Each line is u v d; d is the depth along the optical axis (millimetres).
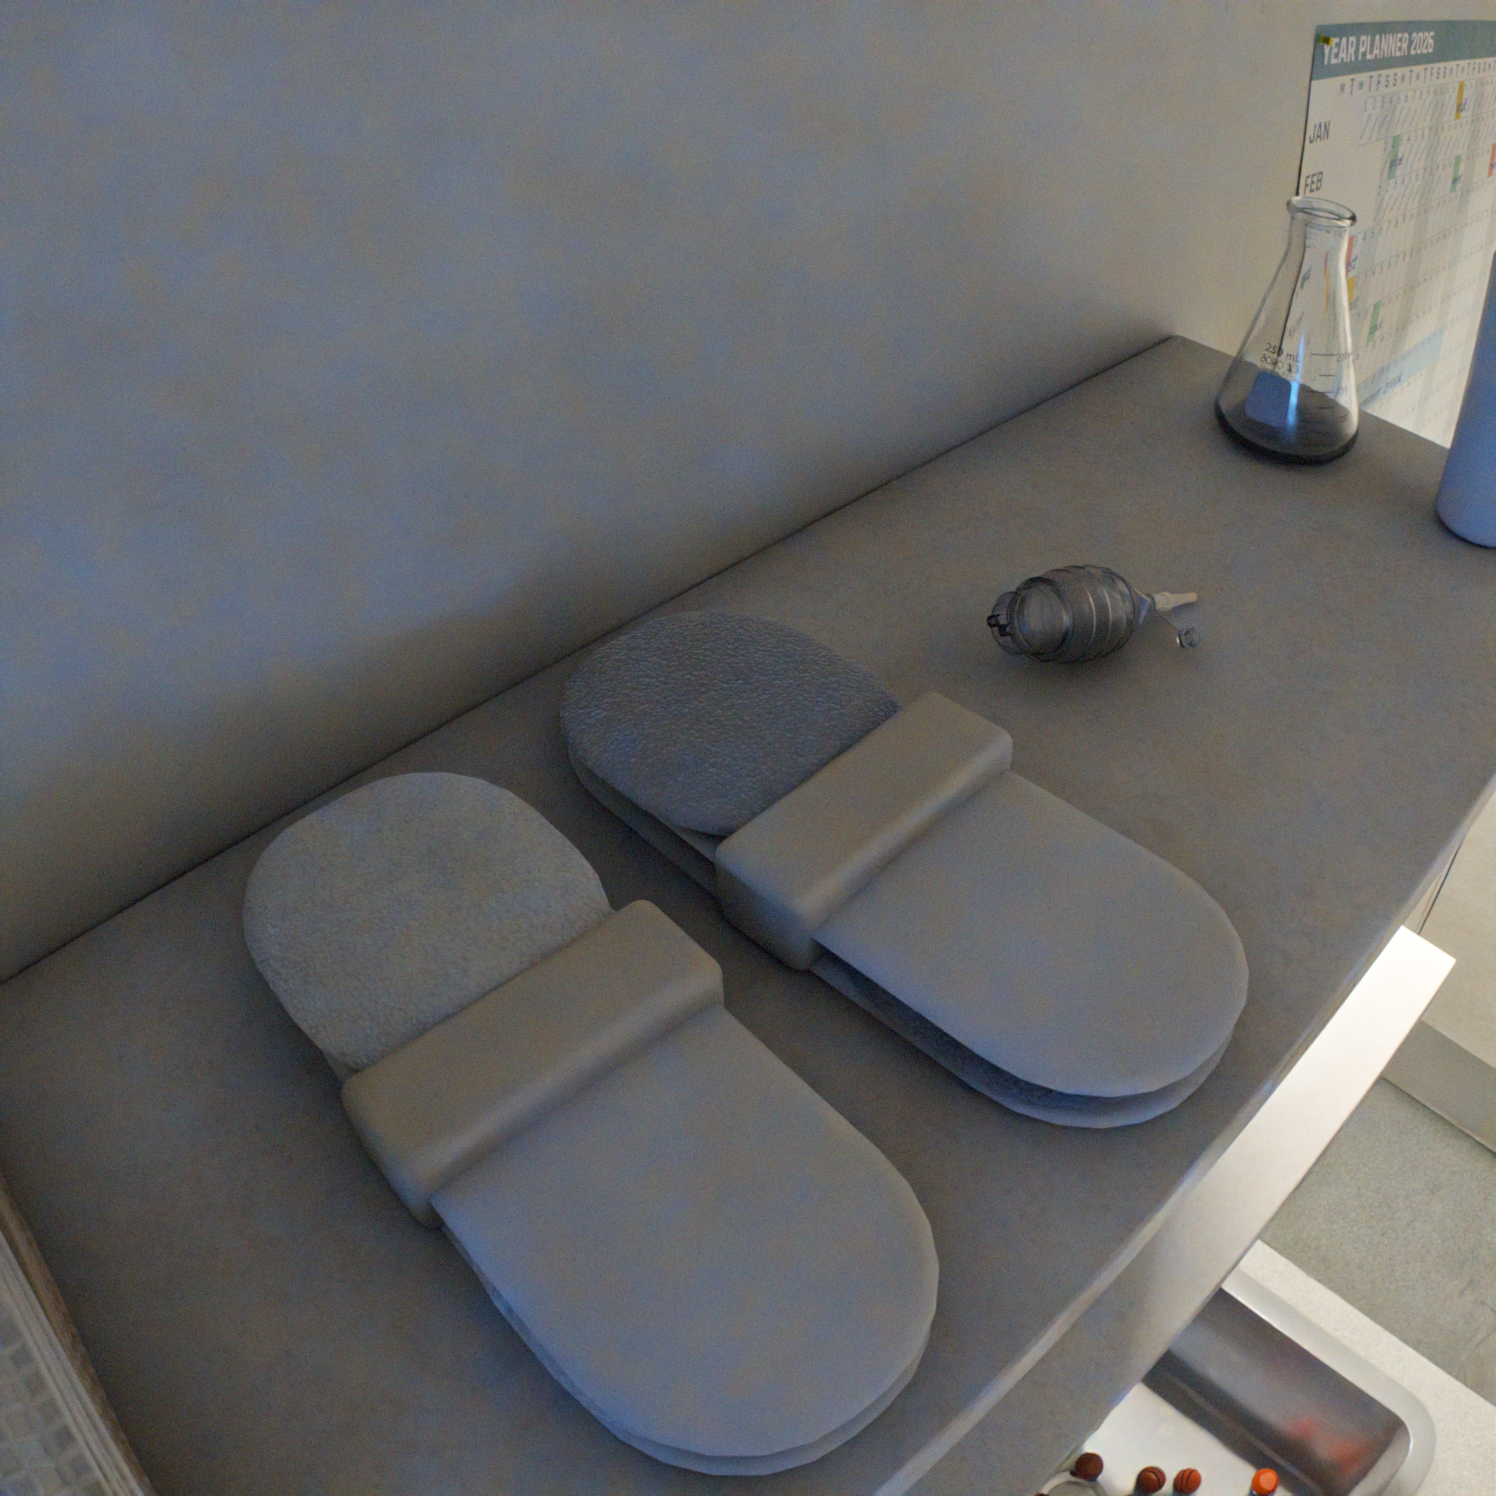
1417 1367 979
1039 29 539
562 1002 352
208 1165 349
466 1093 330
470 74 371
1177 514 595
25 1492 198
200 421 368
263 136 335
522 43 377
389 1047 348
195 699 413
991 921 382
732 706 447
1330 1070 744
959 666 512
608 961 363
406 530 443
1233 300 794
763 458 555
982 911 385
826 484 593
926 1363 301
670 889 428
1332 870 420
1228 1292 1067
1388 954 809
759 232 489
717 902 423
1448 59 890
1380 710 482
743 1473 278
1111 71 590
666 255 463
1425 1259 1956
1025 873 396
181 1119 361
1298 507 599
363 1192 344
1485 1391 1738
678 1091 342
